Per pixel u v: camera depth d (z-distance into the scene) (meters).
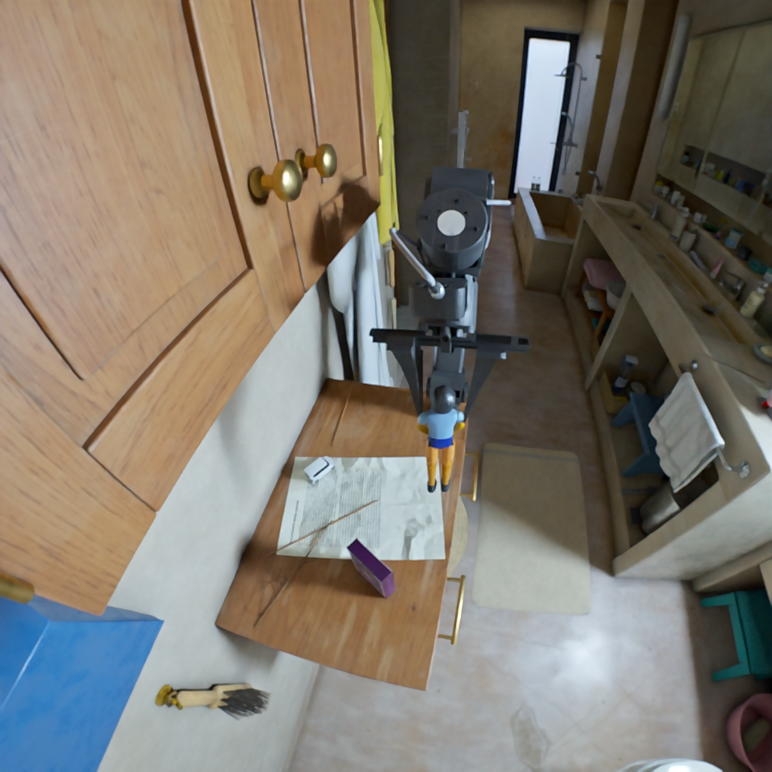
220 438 0.474
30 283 0.092
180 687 0.375
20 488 0.093
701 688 0.808
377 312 0.889
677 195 1.556
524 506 1.434
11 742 0.121
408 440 0.724
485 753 0.795
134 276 0.141
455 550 0.830
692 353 0.921
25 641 0.149
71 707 0.179
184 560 0.403
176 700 0.335
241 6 0.146
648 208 1.698
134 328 0.147
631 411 1.480
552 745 0.785
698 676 0.839
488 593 1.187
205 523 0.448
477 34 3.026
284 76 0.210
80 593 0.116
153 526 0.348
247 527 0.565
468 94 3.576
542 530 1.349
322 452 0.711
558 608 1.115
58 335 0.107
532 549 1.297
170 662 0.361
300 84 0.234
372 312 0.859
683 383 0.870
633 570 1.083
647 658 0.929
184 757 0.361
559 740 0.793
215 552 0.473
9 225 0.080
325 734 0.858
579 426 1.735
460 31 3.040
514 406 1.860
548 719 0.847
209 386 0.208
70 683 0.180
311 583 0.521
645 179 1.848
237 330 0.230
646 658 0.930
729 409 0.724
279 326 0.287
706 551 0.879
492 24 2.905
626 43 1.801
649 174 1.788
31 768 0.132
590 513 1.386
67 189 0.097
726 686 0.787
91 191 0.108
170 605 0.371
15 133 0.072
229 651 0.508
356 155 0.394
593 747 0.757
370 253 0.758
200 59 0.137
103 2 0.080
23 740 0.130
